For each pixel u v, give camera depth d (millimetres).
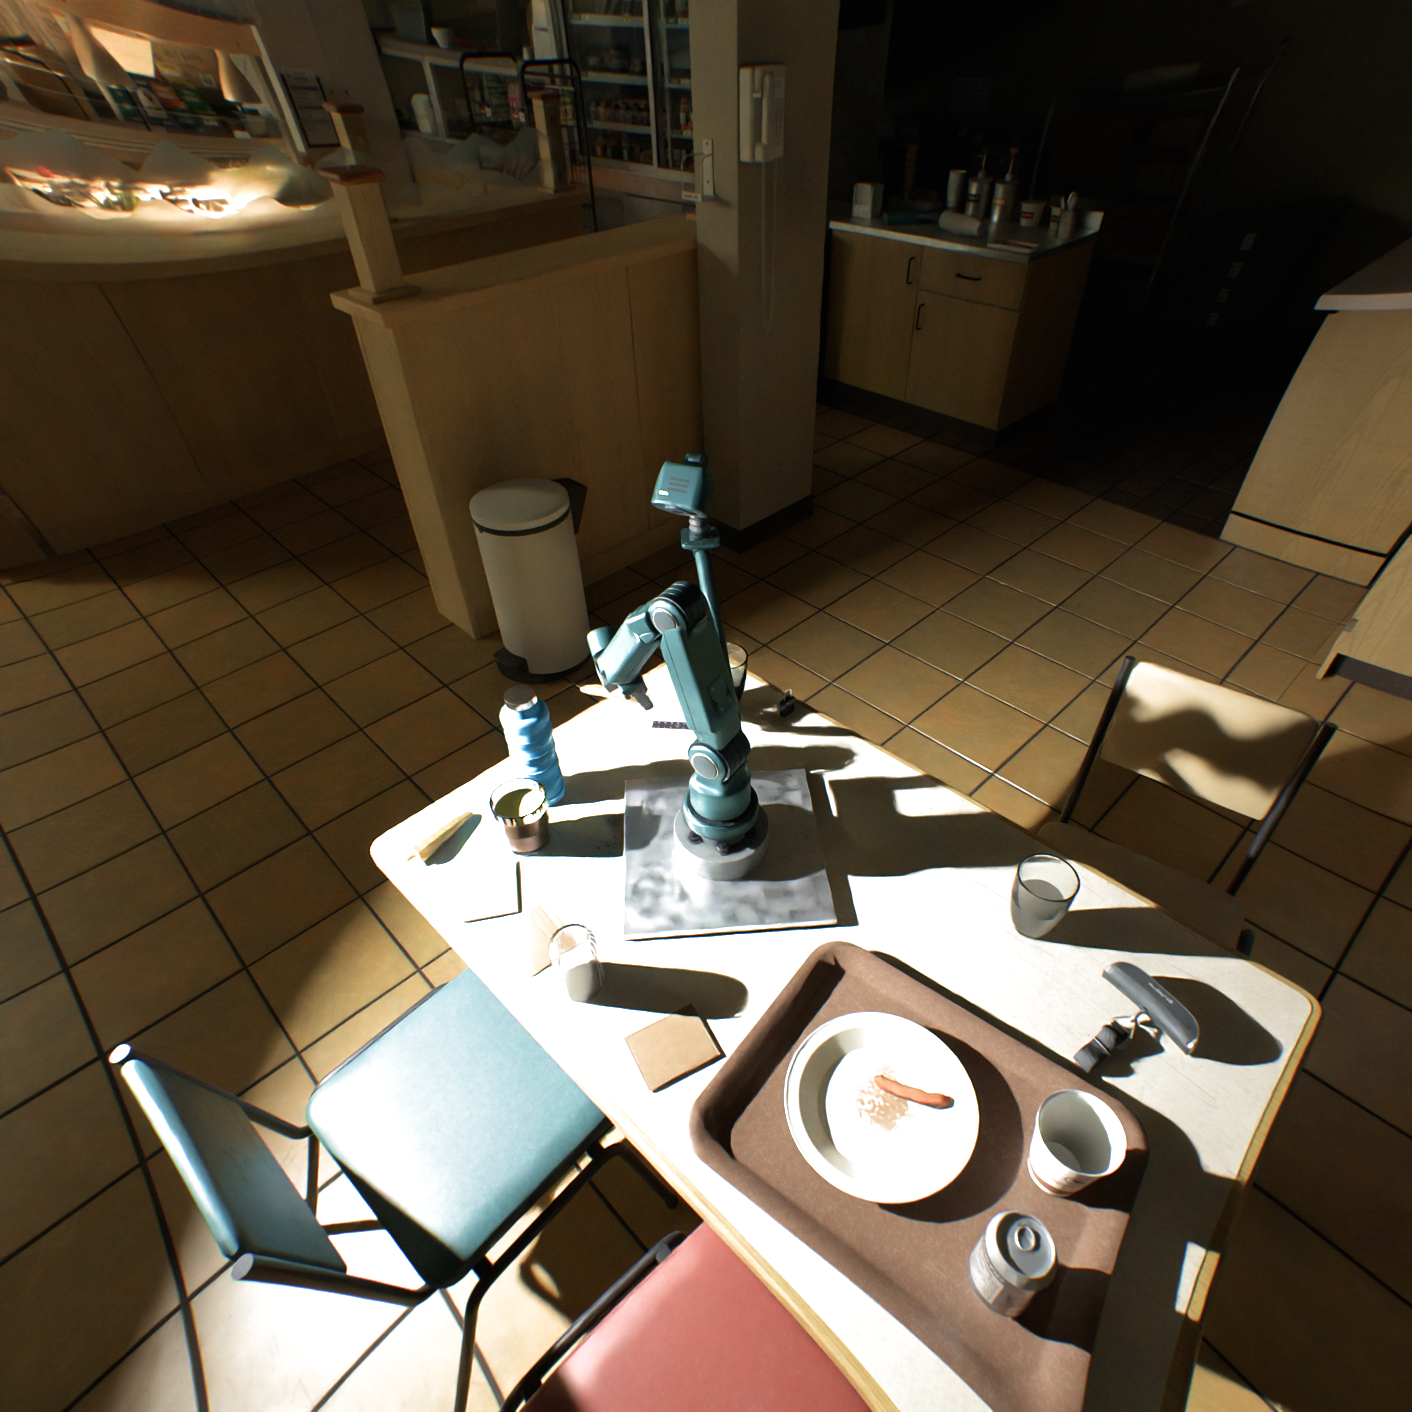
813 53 2524
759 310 2872
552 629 2721
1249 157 4930
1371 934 2014
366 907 2149
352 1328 1475
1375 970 1944
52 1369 1508
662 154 4977
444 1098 1328
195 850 2306
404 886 1272
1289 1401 1421
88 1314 1543
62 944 2088
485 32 6382
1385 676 2652
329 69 6253
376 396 2590
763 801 1361
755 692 1595
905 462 4030
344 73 6313
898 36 5451
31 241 3207
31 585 3380
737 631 3021
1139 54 5086
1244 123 4876
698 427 3295
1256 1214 1578
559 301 2611
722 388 3047
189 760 2580
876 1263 875
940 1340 811
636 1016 1100
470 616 2948
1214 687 1465
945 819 1343
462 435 2602
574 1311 1476
